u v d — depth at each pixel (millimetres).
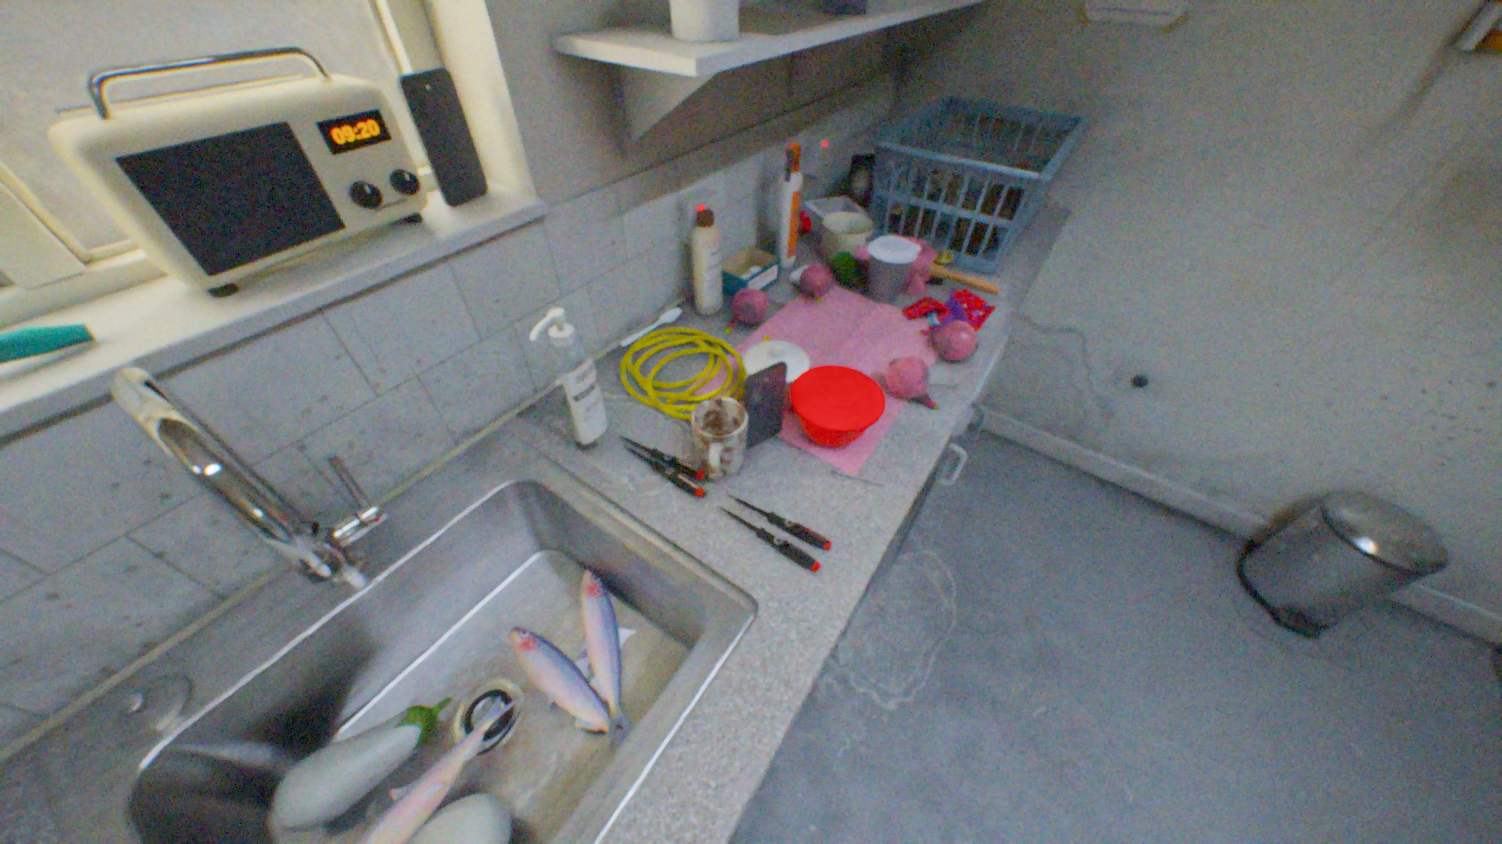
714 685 542
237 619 581
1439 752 1288
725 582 623
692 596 621
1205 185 1296
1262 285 1342
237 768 560
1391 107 1063
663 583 656
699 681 541
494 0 575
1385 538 1304
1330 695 1381
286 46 499
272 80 522
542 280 776
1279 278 1315
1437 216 1109
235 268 498
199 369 489
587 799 468
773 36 663
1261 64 1131
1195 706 1355
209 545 556
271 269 552
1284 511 1622
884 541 674
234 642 563
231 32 528
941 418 845
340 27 595
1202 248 1370
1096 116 1342
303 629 574
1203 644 1474
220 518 554
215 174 461
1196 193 1314
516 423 819
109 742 488
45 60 446
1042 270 1631
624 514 692
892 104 1601
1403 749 1292
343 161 541
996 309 1092
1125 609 1546
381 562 636
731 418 752
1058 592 1582
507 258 712
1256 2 1087
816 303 1093
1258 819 1184
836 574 638
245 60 477
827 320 1046
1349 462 1450
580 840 447
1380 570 1308
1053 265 1604
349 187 554
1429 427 1310
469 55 631
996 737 1294
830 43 1021
